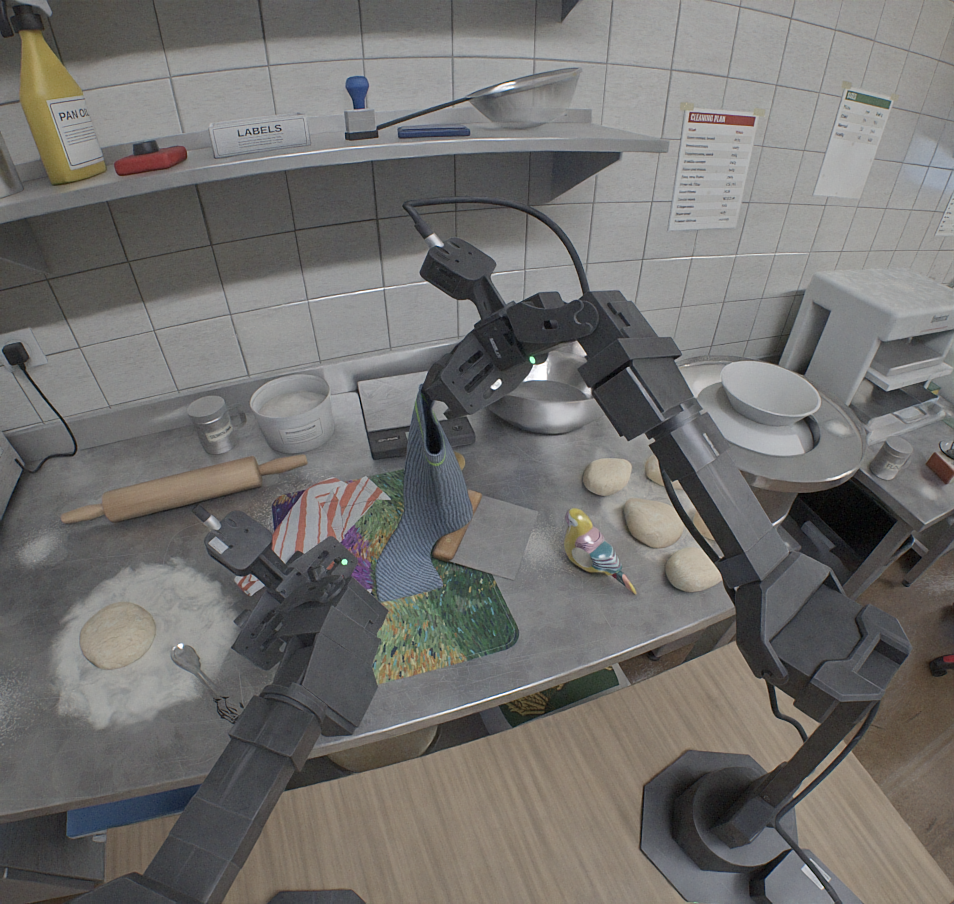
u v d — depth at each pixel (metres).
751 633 0.332
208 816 0.246
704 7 0.810
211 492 0.850
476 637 0.683
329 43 0.692
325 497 0.868
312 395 1.031
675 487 0.898
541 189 0.988
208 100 0.688
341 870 0.526
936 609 1.641
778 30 0.876
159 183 0.551
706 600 0.727
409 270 1.018
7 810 0.459
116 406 0.971
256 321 0.970
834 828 0.543
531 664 0.655
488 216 0.994
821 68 0.961
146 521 0.832
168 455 0.969
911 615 1.630
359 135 0.662
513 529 0.831
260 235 0.868
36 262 0.711
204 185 0.773
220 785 0.263
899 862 0.499
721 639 0.900
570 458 0.971
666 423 0.357
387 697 0.616
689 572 0.716
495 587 0.748
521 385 1.151
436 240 0.406
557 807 0.592
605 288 1.206
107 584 0.725
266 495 0.889
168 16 0.589
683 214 1.128
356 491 0.886
